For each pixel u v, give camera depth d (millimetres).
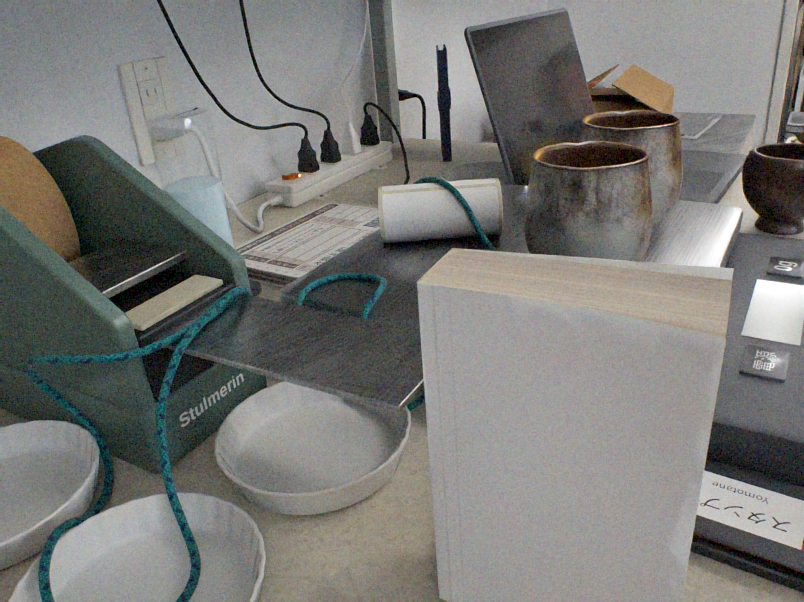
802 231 714
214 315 419
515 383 253
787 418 376
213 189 484
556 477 263
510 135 843
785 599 313
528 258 268
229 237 509
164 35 827
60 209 499
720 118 1675
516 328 242
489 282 250
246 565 352
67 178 512
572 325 230
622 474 247
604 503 258
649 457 238
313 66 1083
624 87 1201
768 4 1656
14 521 396
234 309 431
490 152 1127
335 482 407
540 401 251
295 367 360
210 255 465
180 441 439
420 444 442
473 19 1544
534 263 263
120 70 776
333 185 995
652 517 249
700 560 339
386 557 358
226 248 463
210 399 458
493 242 589
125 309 435
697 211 620
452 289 248
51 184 497
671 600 263
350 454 430
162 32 824
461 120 1576
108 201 498
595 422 243
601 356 230
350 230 785
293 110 1059
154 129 820
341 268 564
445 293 251
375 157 1081
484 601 316
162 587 343
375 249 597
